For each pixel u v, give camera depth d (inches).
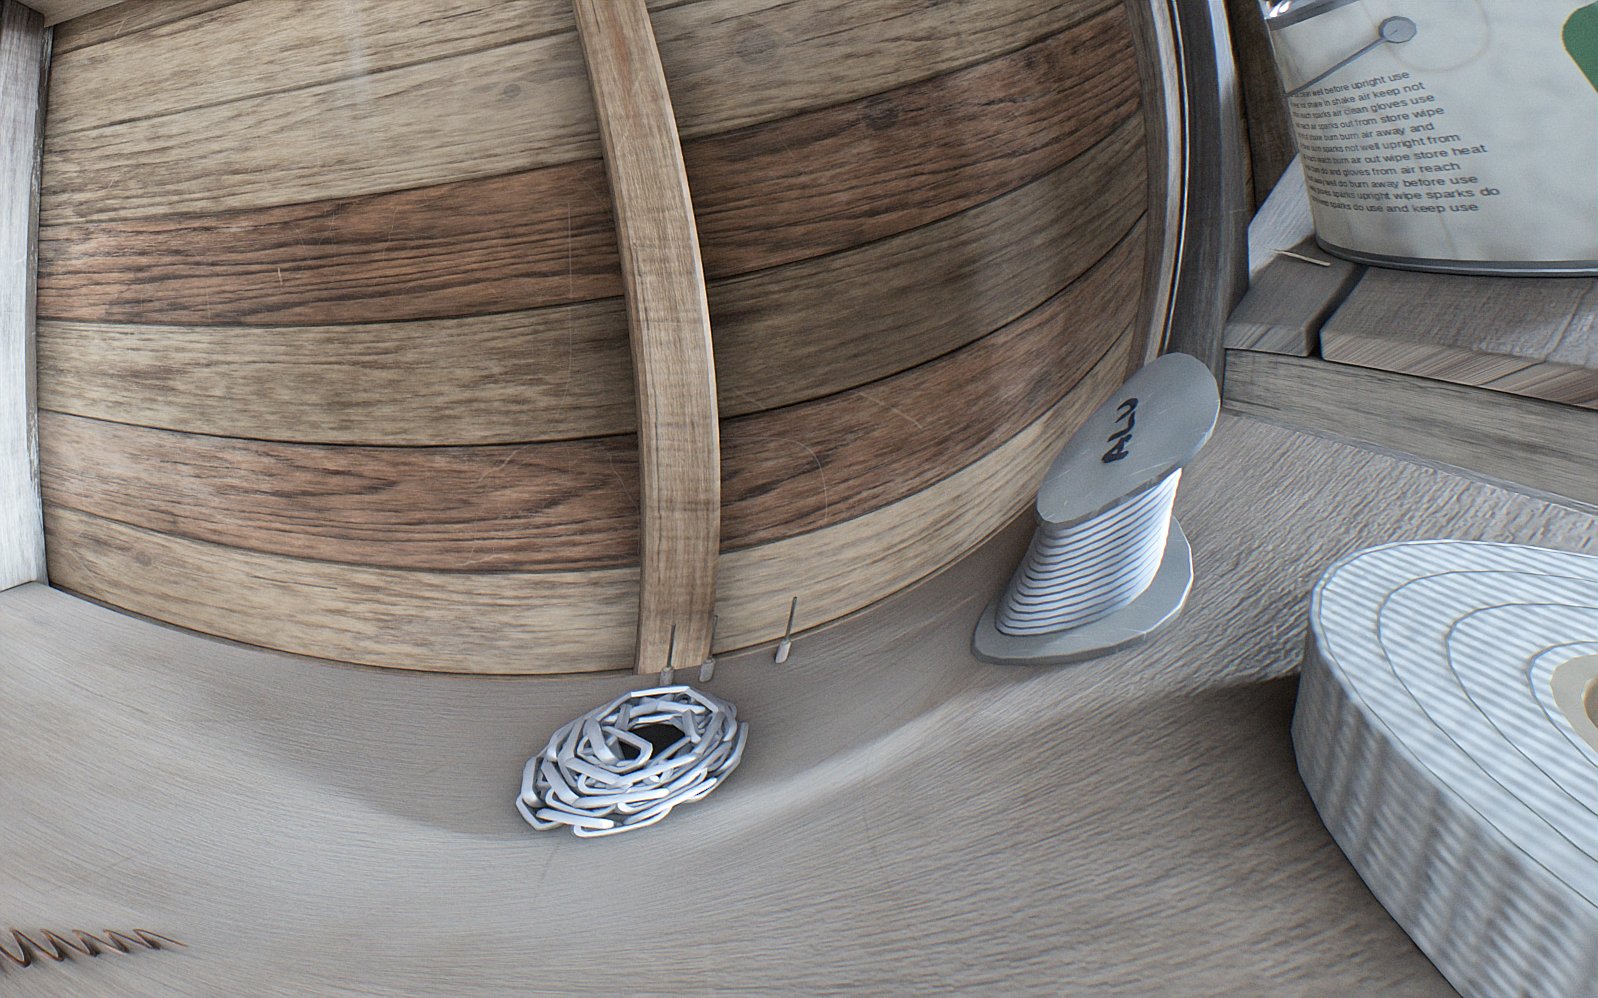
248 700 8.52
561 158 16.42
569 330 14.86
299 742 6.96
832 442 10.38
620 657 10.46
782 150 13.65
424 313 16.67
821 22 14.02
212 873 2.67
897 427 9.50
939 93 11.70
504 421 14.72
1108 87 7.65
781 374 11.86
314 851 3.48
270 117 21.05
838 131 13.02
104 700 8.04
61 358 21.75
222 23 23.32
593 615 11.43
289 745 6.86
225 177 21.06
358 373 16.95
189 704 8.25
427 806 4.57
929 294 10.39
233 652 10.61
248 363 18.52
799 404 11.33
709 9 15.71
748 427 11.70
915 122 11.91
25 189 18.49
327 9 21.47
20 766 5.02
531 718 6.77
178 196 21.66
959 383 8.84
